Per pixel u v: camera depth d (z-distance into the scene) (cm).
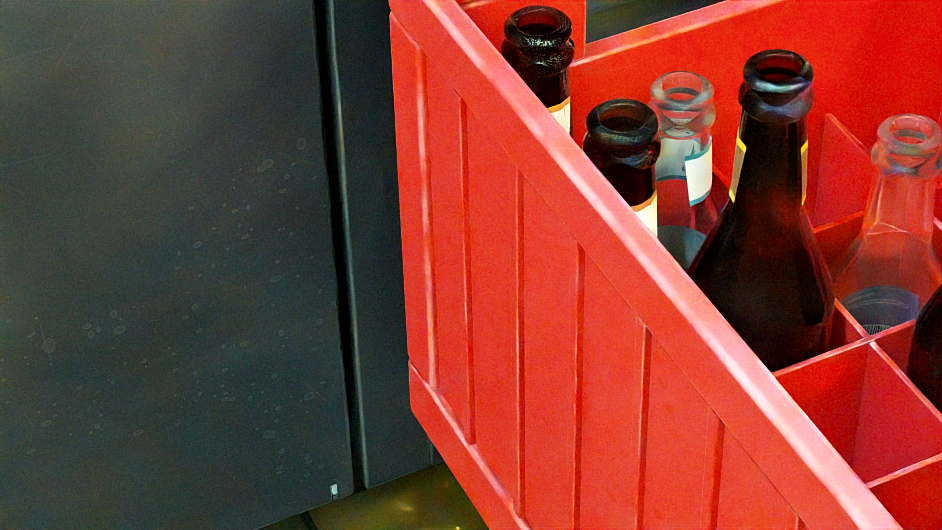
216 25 92.4
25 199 93.4
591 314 78.3
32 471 103.3
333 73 97.1
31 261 95.6
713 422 70.5
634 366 75.3
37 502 104.7
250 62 94.4
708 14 94.5
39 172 92.9
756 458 68.1
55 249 95.8
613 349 77.4
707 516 73.4
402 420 112.8
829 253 96.2
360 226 103.2
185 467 107.7
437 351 96.6
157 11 90.6
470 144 84.4
